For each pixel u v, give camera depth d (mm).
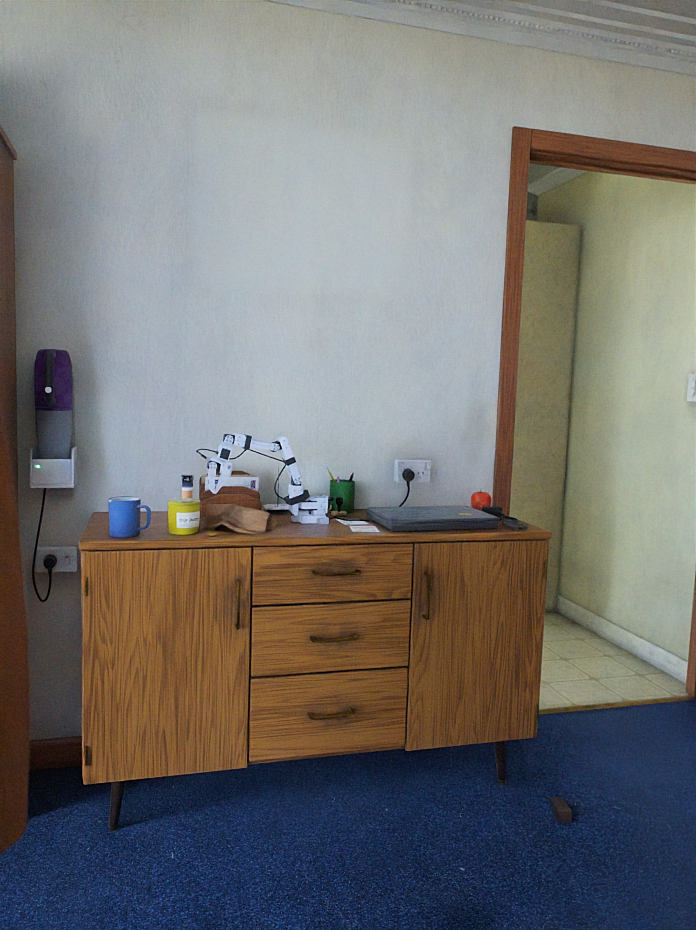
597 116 2500
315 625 1957
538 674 2157
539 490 3956
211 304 2230
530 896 1737
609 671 3191
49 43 2039
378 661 2017
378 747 2046
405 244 2371
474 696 2108
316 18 2221
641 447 3389
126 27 2086
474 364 2480
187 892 1712
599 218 3716
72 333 2135
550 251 3821
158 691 1865
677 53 2513
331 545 1947
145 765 1877
